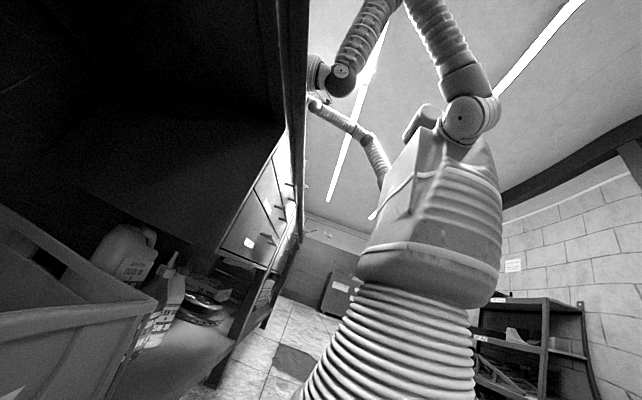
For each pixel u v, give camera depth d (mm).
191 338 610
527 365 1341
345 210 4947
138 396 283
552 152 1703
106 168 382
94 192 357
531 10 929
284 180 637
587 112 1224
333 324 3416
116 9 343
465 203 438
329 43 1689
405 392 319
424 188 508
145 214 353
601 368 900
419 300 418
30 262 270
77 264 290
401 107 2017
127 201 359
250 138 455
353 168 3285
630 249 951
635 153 1035
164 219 354
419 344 362
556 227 1615
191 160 413
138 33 395
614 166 1426
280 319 2328
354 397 338
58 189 522
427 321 387
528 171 2038
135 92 484
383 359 365
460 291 389
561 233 1542
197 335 651
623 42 842
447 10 438
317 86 501
